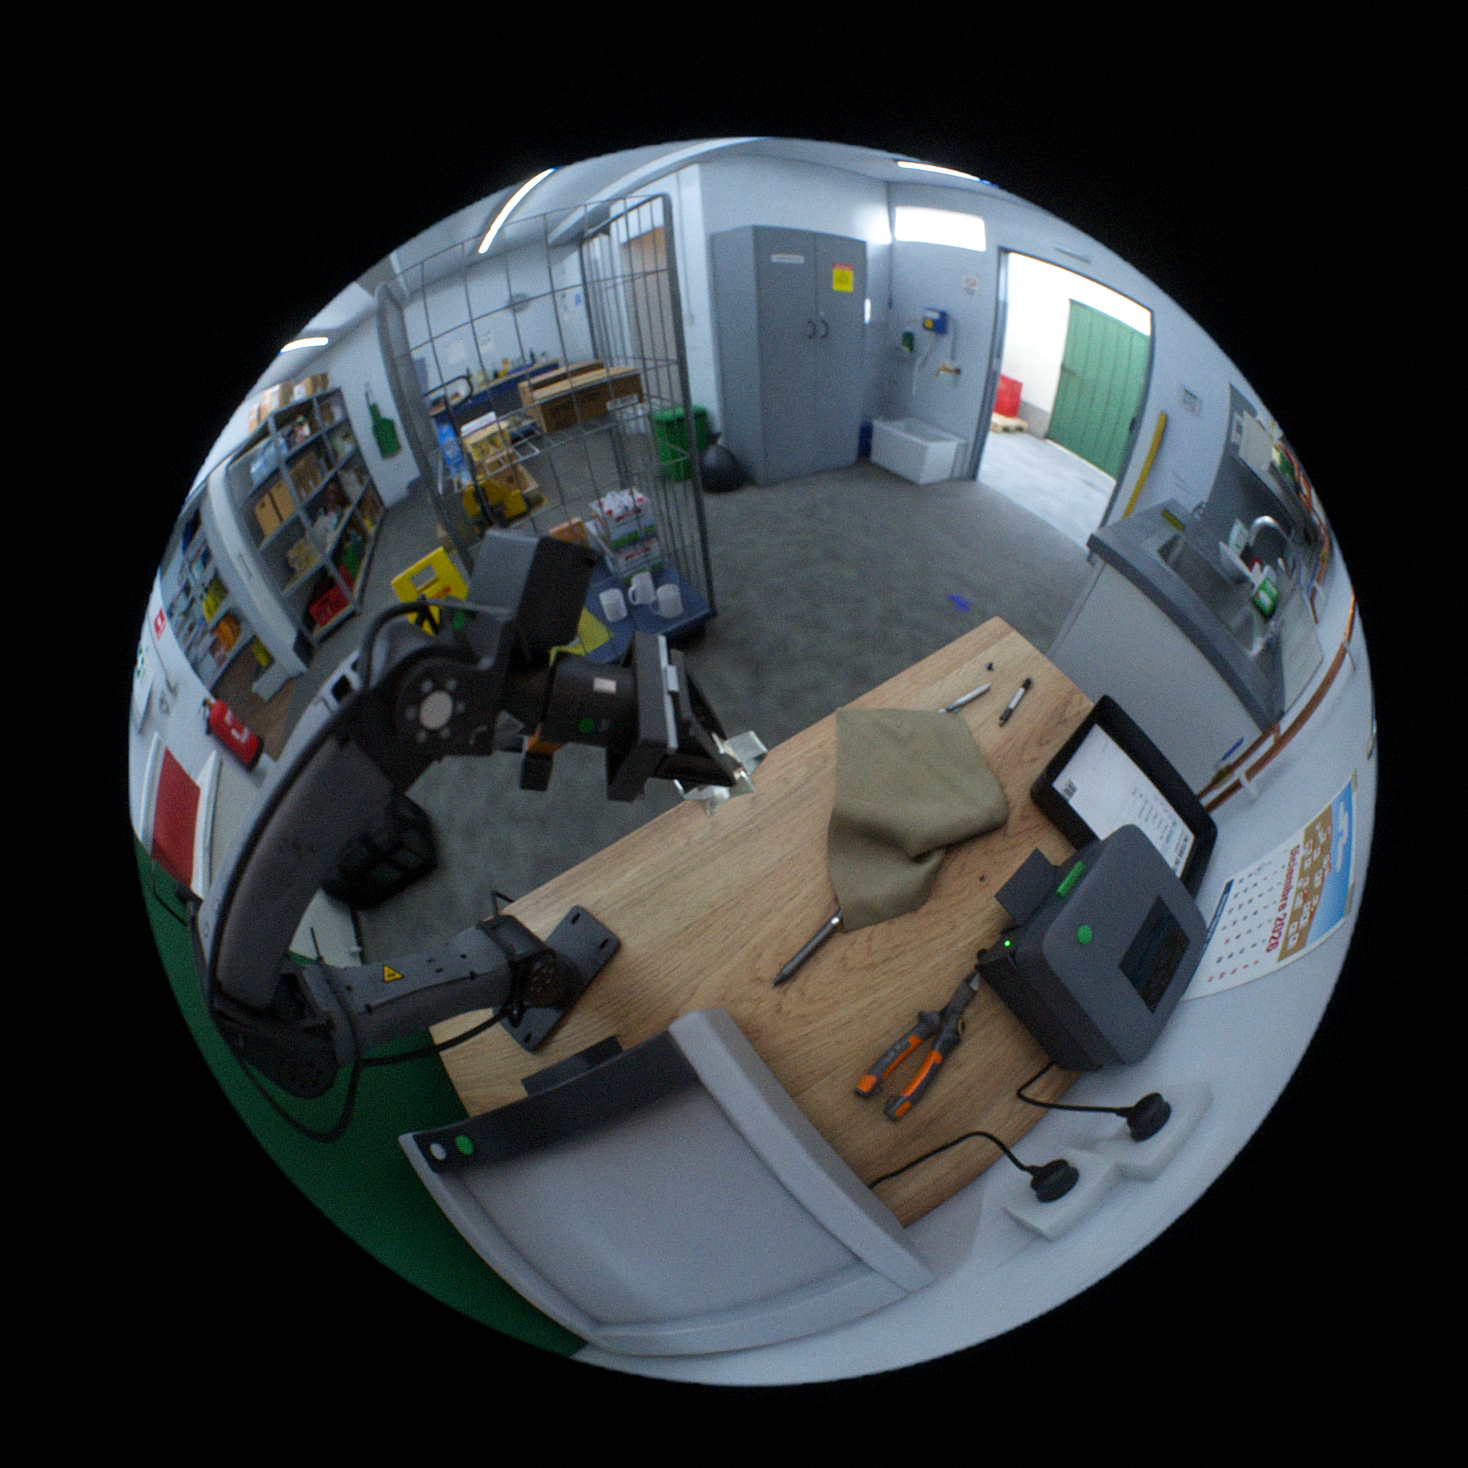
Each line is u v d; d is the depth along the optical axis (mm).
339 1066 145
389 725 160
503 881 1279
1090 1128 244
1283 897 193
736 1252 193
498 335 2584
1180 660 628
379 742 157
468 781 1473
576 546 218
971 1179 306
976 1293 97
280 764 128
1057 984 312
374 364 1794
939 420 2424
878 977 454
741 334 1649
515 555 202
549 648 251
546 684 247
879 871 514
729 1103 245
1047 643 1731
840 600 1865
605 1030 431
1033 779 568
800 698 1595
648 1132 258
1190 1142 89
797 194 834
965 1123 351
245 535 1024
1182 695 656
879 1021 428
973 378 1939
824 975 459
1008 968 378
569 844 1342
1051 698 641
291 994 135
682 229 1091
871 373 2427
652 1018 439
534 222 954
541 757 296
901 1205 301
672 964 471
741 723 1549
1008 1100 357
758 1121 238
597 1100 244
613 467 2826
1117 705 561
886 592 1892
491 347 2668
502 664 201
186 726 614
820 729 623
